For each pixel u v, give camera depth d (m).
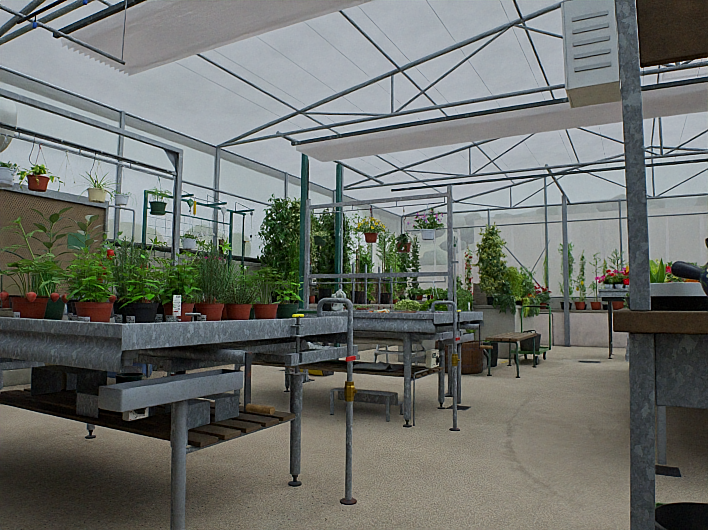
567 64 1.539
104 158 5.710
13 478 2.263
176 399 1.524
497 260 7.934
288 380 4.734
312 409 3.965
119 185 5.899
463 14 5.221
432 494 2.195
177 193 5.615
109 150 5.819
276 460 2.657
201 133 6.904
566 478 2.389
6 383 4.658
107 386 1.430
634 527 0.795
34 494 2.086
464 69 6.345
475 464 2.615
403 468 2.549
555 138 9.286
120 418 2.092
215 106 6.254
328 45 5.403
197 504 2.047
